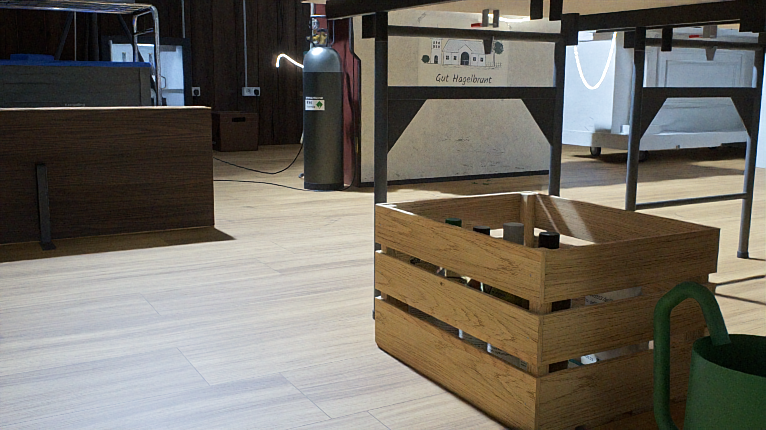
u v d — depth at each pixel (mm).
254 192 3751
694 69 5561
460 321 1308
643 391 1272
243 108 6322
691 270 1287
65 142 2546
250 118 5906
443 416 1259
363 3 1511
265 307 1856
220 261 2322
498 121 4319
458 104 4166
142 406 1290
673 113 5520
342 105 3835
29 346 1574
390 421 1239
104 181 2626
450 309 1332
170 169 2732
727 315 1817
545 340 1143
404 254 1582
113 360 1499
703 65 5600
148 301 1899
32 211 2526
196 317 1774
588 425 1217
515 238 1268
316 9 4219
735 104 2292
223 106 6235
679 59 5467
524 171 4471
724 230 2866
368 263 2310
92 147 2590
